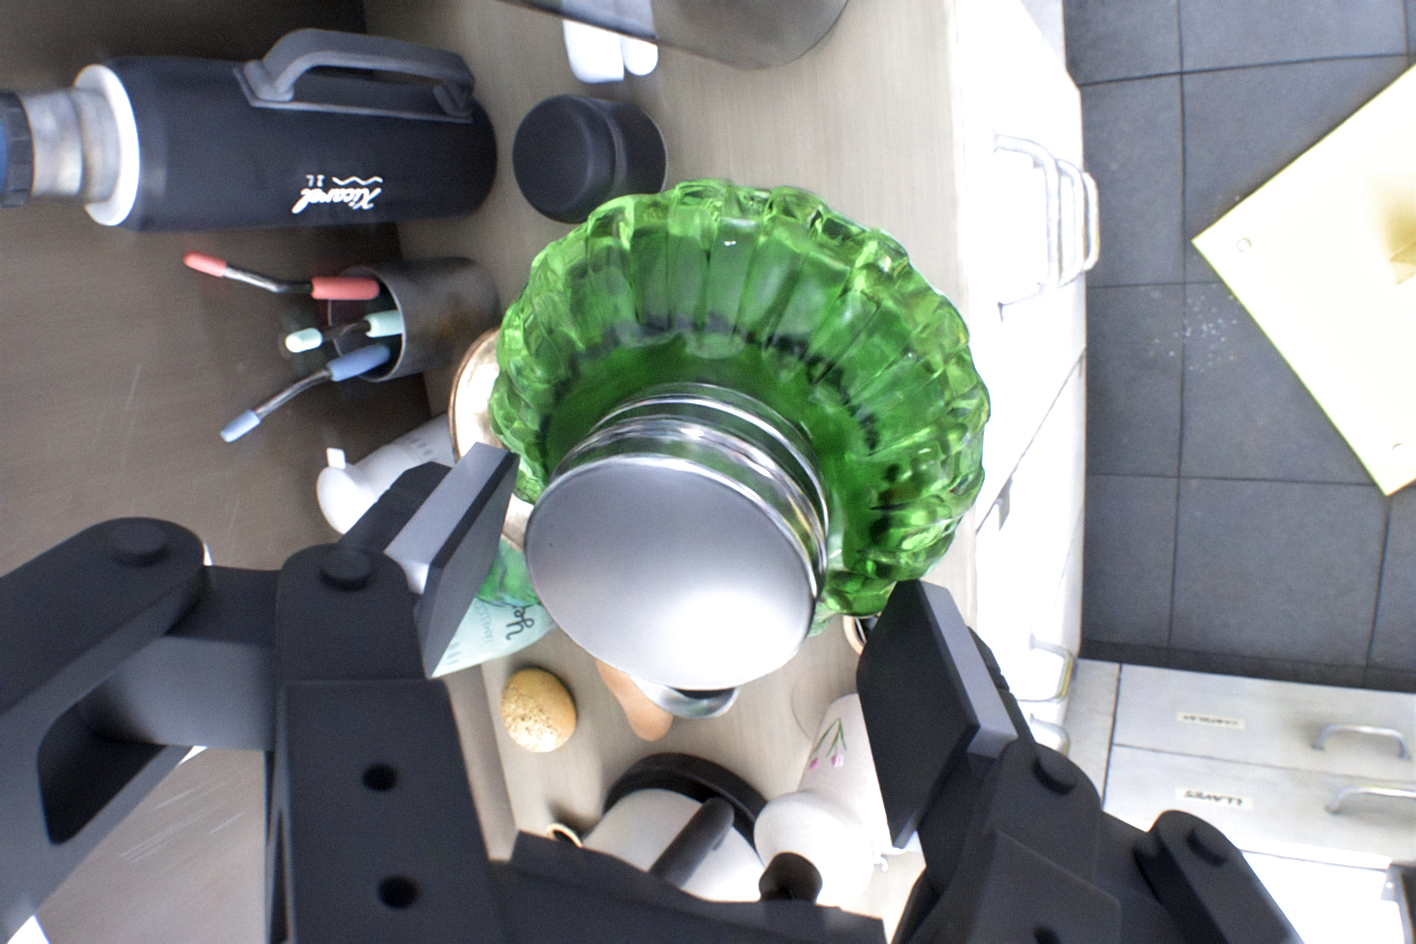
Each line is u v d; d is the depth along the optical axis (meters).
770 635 0.095
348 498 0.499
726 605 0.092
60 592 0.062
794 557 0.089
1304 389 1.077
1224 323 1.109
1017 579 0.628
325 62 0.396
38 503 0.408
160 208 0.371
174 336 0.474
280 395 0.495
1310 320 1.041
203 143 0.369
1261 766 0.945
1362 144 0.951
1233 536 1.176
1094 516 1.276
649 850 0.539
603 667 0.546
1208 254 1.085
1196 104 1.050
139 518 0.074
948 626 0.112
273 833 0.061
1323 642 1.145
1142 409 1.197
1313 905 0.806
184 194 0.374
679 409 0.096
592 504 0.090
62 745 0.069
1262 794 0.896
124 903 0.443
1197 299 1.119
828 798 0.422
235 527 0.514
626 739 0.648
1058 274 0.488
